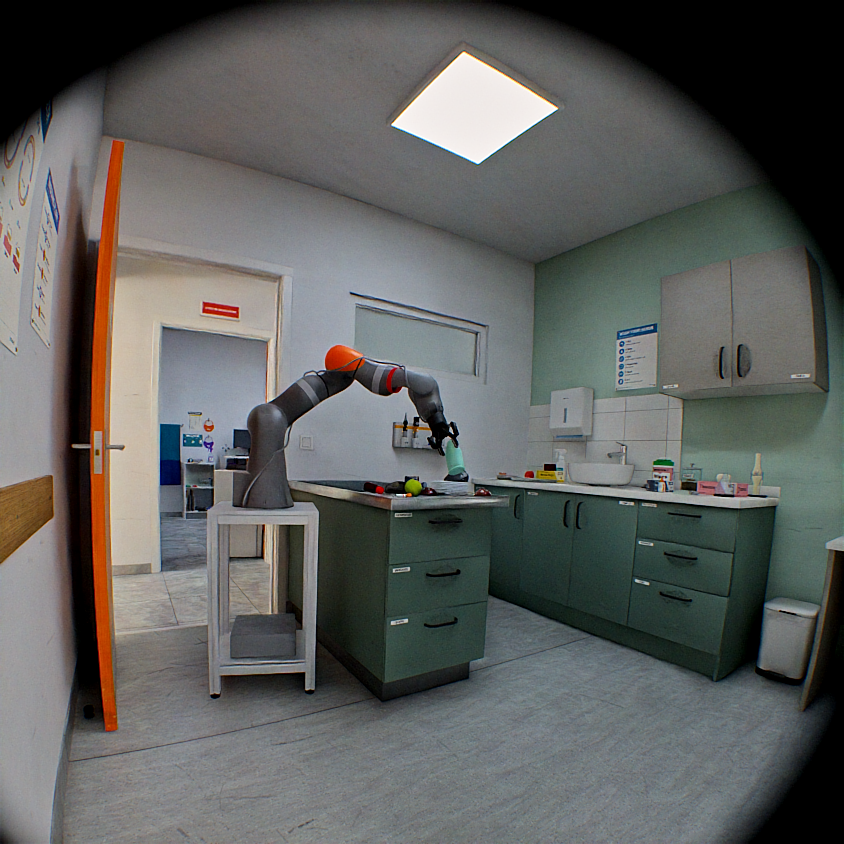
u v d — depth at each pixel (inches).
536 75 65.15
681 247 100.63
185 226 90.75
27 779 31.39
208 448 272.84
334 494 81.05
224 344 282.70
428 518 70.25
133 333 135.68
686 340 90.28
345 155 91.38
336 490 80.28
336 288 109.16
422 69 66.32
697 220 96.31
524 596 121.89
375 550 70.75
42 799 35.11
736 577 76.60
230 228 95.40
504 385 139.32
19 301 33.87
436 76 66.26
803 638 72.03
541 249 131.23
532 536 116.45
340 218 107.92
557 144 83.14
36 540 44.09
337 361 74.48
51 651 49.09
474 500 71.54
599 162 87.19
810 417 79.19
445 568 72.82
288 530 108.43
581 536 103.62
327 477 112.31
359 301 113.81
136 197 85.23
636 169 87.57
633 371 114.21
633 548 92.29
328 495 83.43
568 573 106.78
